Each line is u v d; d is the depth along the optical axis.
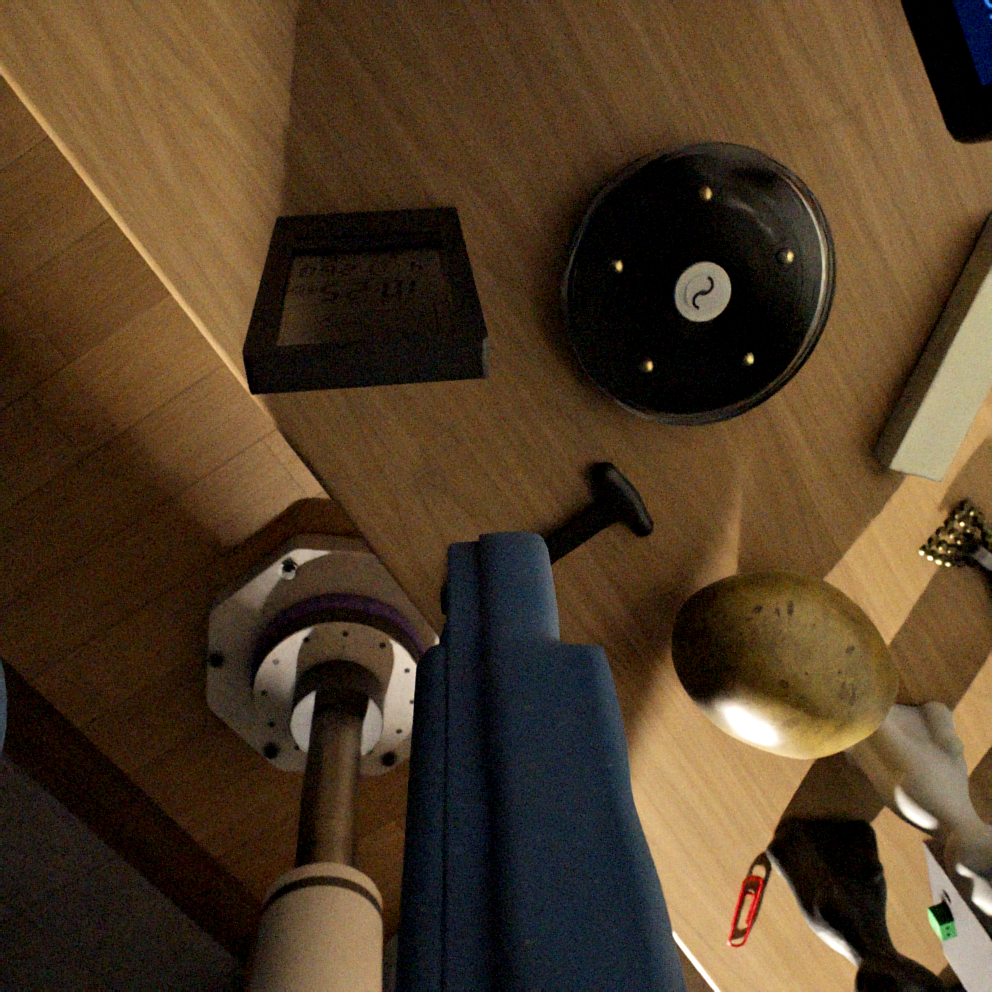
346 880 0.870
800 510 0.389
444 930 0.057
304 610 1.206
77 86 0.298
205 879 1.451
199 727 1.343
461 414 0.356
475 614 0.087
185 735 1.345
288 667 1.190
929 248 0.351
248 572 1.238
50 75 0.295
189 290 0.327
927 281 0.356
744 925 0.485
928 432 0.365
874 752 0.419
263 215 0.319
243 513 1.219
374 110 0.310
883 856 0.477
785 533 0.393
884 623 0.418
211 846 1.431
